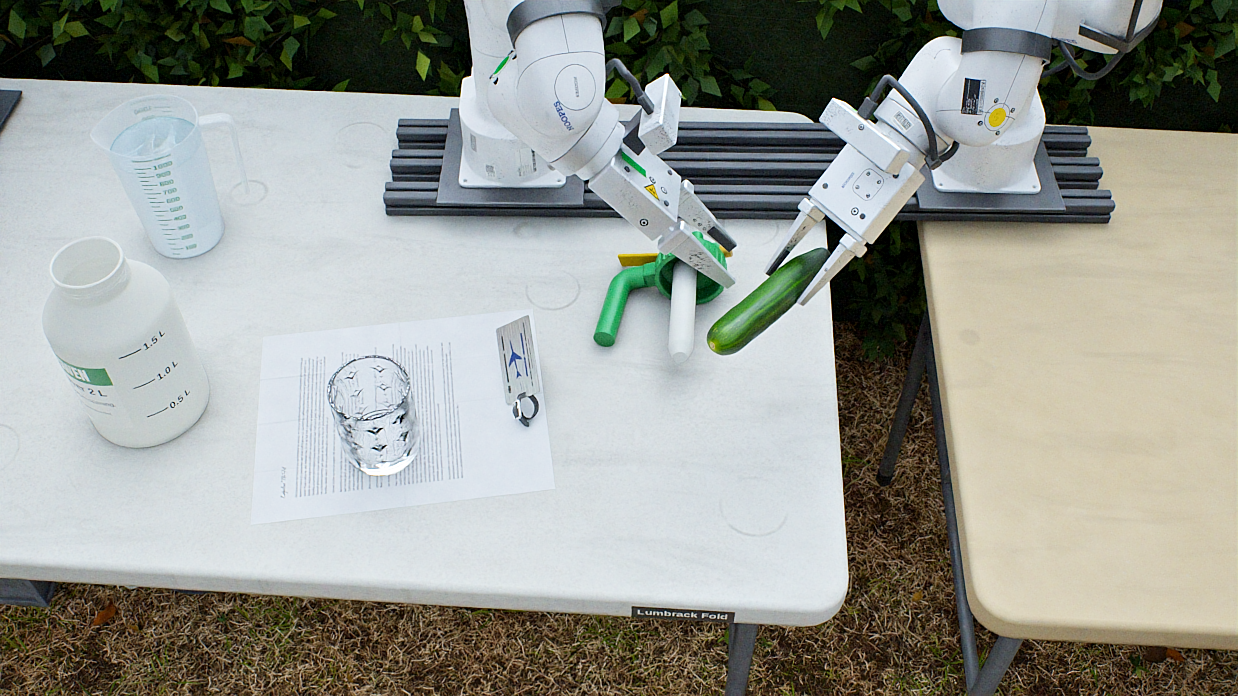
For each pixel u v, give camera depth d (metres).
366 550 1.179
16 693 1.859
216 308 1.382
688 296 1.327
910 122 1.134
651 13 1.738
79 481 1.228
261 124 1.593
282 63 1.821
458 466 1.243
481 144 1.423
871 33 1.812
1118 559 1.178
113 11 1.699
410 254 1.440
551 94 0.993
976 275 1.425
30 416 1.281
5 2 1.847
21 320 1.368
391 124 1.595
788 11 1.793
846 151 1.186
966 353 1.347
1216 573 1.168
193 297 1.393
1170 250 1.454
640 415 1.288
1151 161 1.559
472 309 1.384
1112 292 1.409
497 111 1.055
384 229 1.467
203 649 1.913
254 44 1.757
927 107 1.129
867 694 1.871
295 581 1.160
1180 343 1.359
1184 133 1.596
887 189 1.156
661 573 1.165
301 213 1.484
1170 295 1.406
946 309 1.389
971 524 1.203
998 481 1.236
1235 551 1.184
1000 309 1.390
